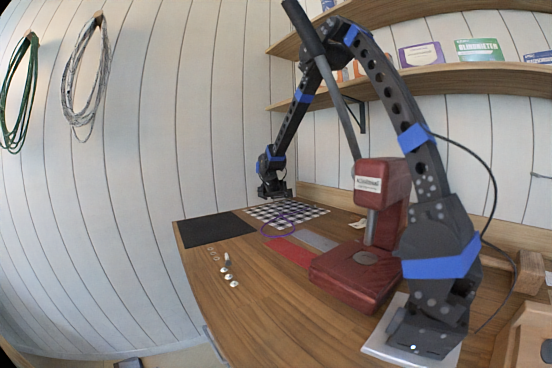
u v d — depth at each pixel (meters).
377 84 0.205
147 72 0.495
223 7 0.582
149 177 0.579
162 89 0.549
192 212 0.697
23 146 0.204
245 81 0.743
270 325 0.222
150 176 0.581
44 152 0.286
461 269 0.105
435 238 0.136
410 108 0.172
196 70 0.608
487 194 0.327
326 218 0.670
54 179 0.329
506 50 0.162
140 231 0.571
